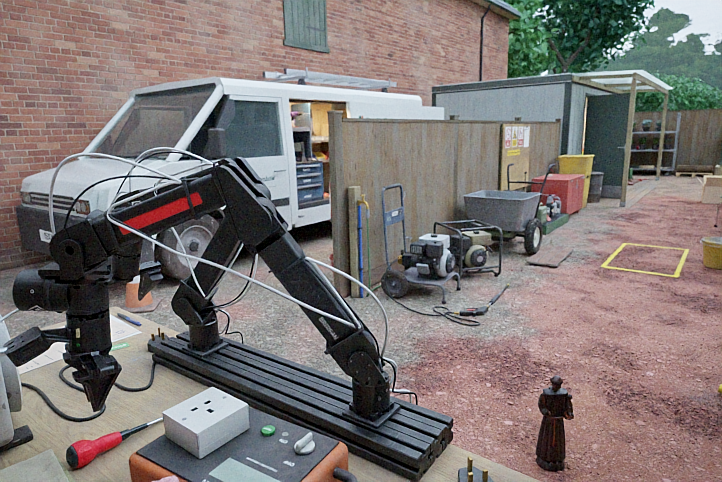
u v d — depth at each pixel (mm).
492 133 6176
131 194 946
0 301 4205
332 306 706
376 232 4321
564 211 7178
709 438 2103
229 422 668
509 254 5336
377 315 3650
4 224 5213
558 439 1915
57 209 4363
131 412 866
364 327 766
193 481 596
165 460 636
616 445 2079
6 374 763
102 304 695
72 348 687
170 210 659
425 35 11679
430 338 3212
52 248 654
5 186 5186
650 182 11840
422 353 2999
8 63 5088
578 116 9052
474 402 2442
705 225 6598
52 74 5425
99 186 3960
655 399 2420
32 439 793
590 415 2301
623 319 3440
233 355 992
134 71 6154
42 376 1009
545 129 7923
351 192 3856
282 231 679
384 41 10379
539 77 8695
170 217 660
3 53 5042
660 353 2909
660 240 5805
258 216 653
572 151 8976
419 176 4817
